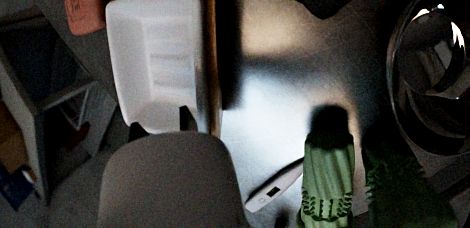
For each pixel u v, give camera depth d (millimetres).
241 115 203
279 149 205
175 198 77
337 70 155
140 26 168
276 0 147
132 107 188
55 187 1521
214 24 135
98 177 1874
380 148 138
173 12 147
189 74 175
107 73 241
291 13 148
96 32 219
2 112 677
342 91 160
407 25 117
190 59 168
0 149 616
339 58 150
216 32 138
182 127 115
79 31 196
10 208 1116
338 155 142
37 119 609
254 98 191
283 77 173
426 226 67
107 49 224
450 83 117
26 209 1222
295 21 150
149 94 197
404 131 104
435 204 71
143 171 85
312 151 151
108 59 230
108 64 234
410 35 119
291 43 159
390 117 153
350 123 169
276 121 193
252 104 194
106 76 244
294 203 231
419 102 131
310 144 156
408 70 130
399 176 107
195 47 133
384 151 132
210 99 162
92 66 246
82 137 1669
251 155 220
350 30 138
